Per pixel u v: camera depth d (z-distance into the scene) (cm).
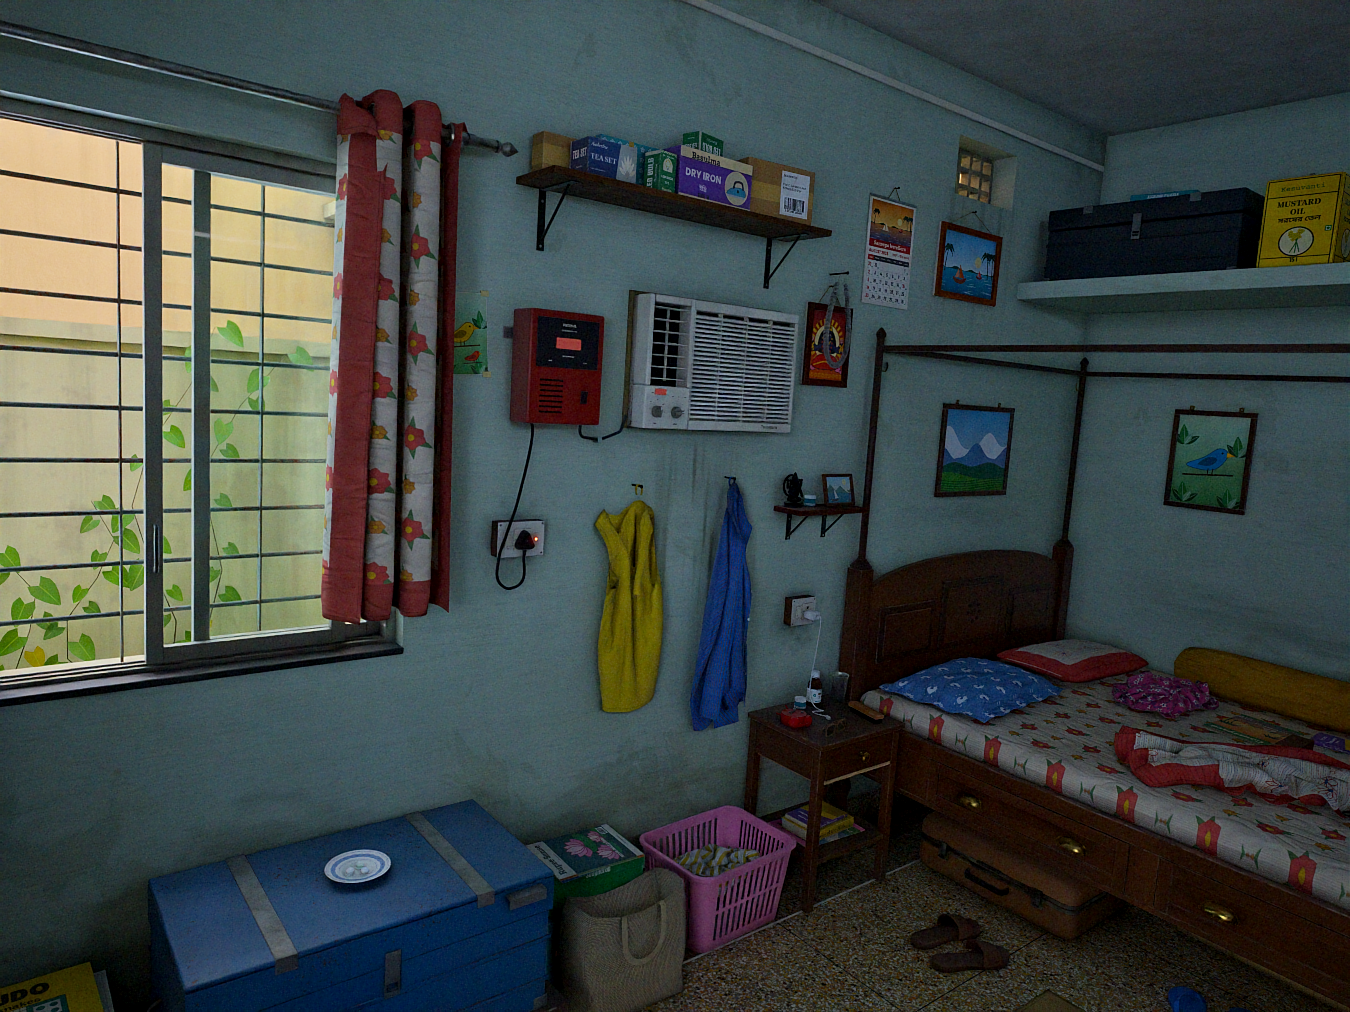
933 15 295.6
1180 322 387.5
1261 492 364.5
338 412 204.8
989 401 380.2
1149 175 396.4
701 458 286.5
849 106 307.0
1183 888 244.8
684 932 249.4
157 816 202.0
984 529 390.2
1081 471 423.6
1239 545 371.3
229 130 193.3
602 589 269.3
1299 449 353.8
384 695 231.3
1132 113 377.4
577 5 239.8
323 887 191.3
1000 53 323.3
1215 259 328.2
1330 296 319.6
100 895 196.9
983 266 363.6
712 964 264.3
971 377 370.1
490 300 235.3
